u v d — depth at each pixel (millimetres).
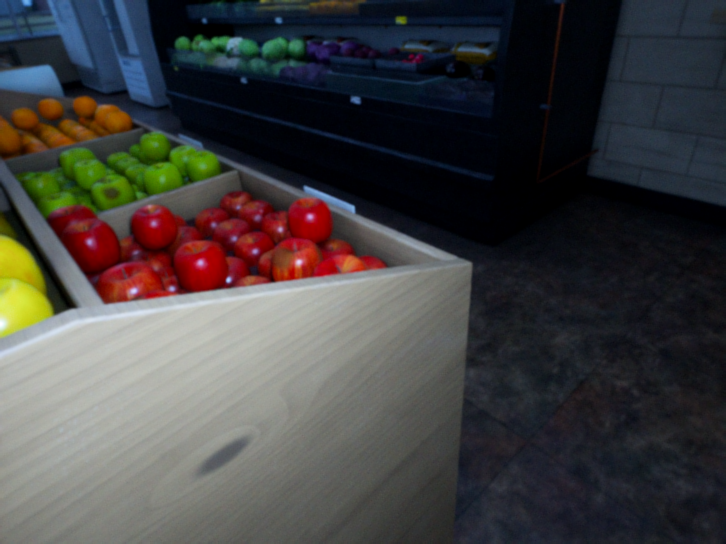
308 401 467
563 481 1171
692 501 1105
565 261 2042
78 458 319
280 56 3132
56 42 7084
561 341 1608
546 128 2036
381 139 2407
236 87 3357
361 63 2443
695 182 2222
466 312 626
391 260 691
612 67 2292
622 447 1241
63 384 294
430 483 761
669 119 2198
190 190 920
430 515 815
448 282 565
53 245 446
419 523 793
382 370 538
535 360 1539
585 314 1723
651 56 2151
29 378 278
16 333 278
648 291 1815
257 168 3411
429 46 2655
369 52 2450
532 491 1154
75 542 343
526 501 1134
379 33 3172
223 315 357
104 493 344
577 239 2198
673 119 2186
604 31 2143
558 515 1099
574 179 2523
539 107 2003
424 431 674
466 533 1079
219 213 870
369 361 514
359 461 579
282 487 491
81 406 307
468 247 2207
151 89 5412
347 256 550
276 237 820
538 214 2382
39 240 459
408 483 703
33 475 302
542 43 1840
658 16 2070
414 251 641
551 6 1789
